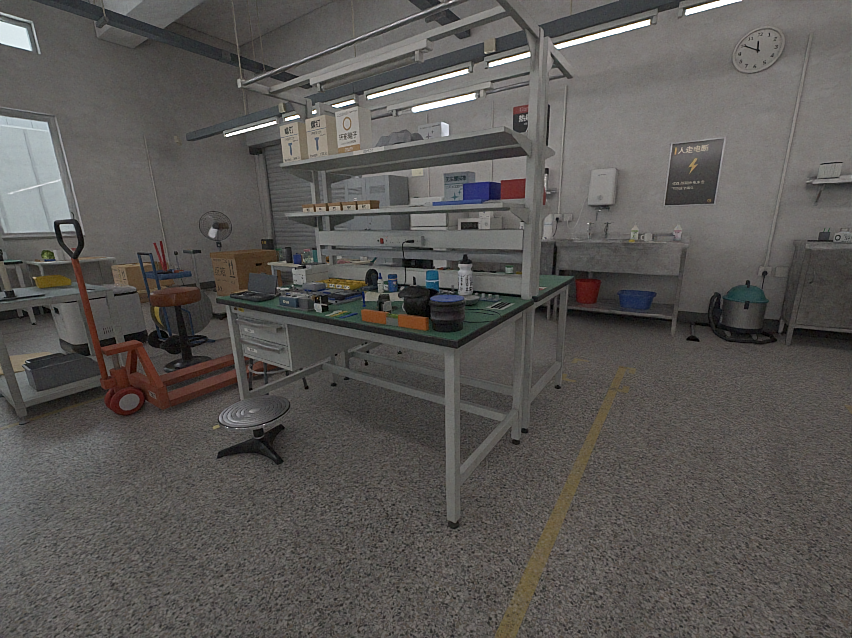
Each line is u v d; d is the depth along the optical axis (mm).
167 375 2806
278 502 1617
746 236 3682
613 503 1564
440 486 1689
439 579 1252
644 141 3972
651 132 3922
